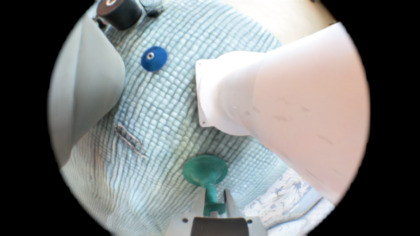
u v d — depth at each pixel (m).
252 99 0.063
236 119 0.107
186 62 0.218
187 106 0.235
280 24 0.825
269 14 0.793
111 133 0.222
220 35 0.214
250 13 0.780
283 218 0.388
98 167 0.232
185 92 0.229
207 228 0.057
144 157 0.244
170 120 0.237
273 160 0.278
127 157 0.237
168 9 0.185
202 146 0.252
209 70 0.152
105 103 0.133
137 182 0.255
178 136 0.243
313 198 0.370
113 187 0.240
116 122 0.219
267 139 0.054
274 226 0.372
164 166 0.251
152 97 0.221
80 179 0.218
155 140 0.241
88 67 0.068
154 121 0.232
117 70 0.151
